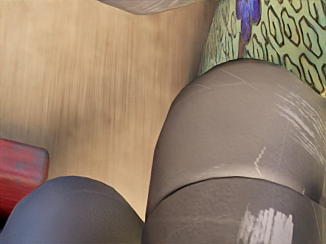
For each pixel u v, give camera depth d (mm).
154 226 82
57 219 103
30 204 106
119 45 257
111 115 246
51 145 237
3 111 236
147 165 244
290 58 155
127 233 105
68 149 238
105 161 240
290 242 76
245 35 170
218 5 196
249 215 77
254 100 85
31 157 193
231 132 83
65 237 101
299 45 151
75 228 102
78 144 239
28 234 103
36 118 238
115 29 259
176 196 81
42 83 243
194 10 271
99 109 246
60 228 102
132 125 247
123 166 241
